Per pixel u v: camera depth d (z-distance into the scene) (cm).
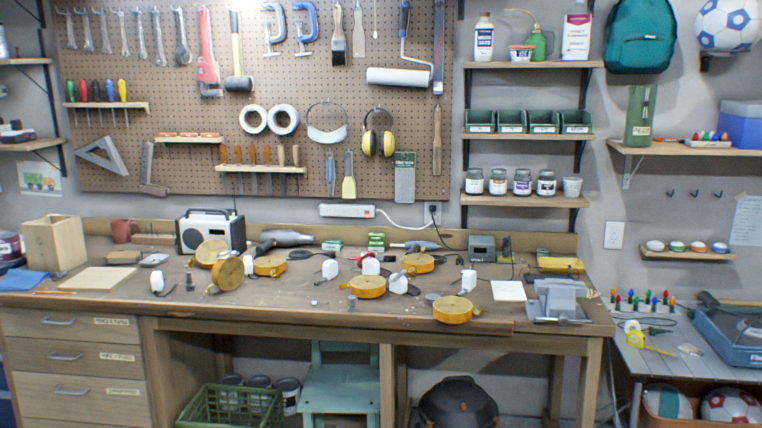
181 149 232.1
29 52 234.9
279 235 228.7
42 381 201.3
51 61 233.0
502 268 206.7
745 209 210.7
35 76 237.5
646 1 187.0
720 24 174.6
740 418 199.1
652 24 185.7
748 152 182.8
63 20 224.1
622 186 215.0
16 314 194.7
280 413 220.7
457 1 205.3
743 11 171.5
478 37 196.4
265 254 224.0
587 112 200.0
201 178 234.4
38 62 225.9
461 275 200.8
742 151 183.0
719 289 220.5
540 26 203.6
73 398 201.4
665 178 211.9
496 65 191.9
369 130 218.5
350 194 223.6
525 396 245.7
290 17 211.0
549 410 236.5
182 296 186.4
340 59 209.8
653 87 184.4
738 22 172.1
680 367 174.4
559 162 215.9
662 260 220.6
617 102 206.9
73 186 249.4
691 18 195.8
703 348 185.2
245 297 185.1
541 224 223.6
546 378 241.9
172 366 211.6
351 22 208.3
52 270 206.8
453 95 214.8
